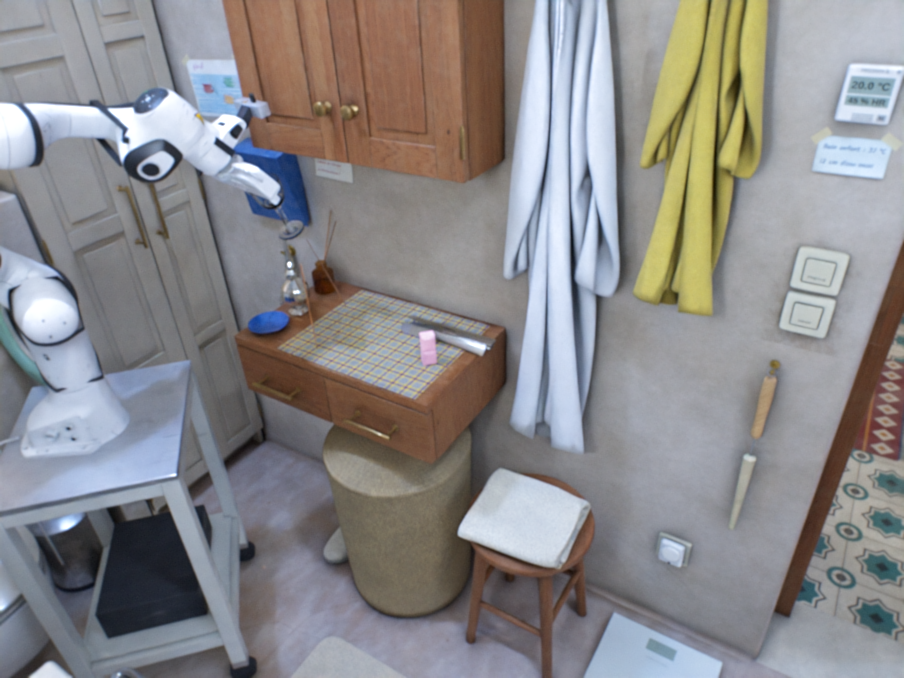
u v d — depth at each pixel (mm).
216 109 1856
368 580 1884
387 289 1845
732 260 1286
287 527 2254
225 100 1821
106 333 1918
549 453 1819
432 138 1323
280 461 2529
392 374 1529
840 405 1314
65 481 1389
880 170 1082
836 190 1131
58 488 1373
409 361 1570
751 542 1597
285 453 2565
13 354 1826
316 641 1896
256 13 1401
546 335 1517
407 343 1635
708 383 1447
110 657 1651
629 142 1281
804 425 1374
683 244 1223
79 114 1260
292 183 1783
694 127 1113
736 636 1778
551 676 1744
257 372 1734
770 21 1064
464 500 1803
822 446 1376
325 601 2005
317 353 1617
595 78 1175
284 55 1416
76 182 1730
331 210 1810
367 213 1744
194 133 1263
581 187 1308
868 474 2329
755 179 1192
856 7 997
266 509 2328
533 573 1529
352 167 1693
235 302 2282
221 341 2289
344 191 1750
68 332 1295
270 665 1842
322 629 1927
